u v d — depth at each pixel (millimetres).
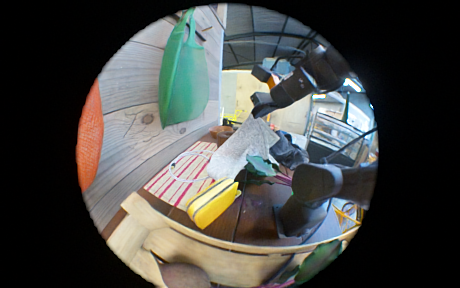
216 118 830
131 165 200
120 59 64
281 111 3854
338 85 67
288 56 119
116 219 107
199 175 303
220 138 427
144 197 199
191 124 490
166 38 143
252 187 269
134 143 204
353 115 2296
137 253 66
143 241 93
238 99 4122
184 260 90
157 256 84
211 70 537
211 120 735
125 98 139
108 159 125
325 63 53
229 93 4160
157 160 308
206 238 97
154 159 293
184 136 459
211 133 581
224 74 3731
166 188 241
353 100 2741
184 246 114
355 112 2134
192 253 105
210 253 110
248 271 79
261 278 63
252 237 145
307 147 1609
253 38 2689
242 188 266
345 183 53
